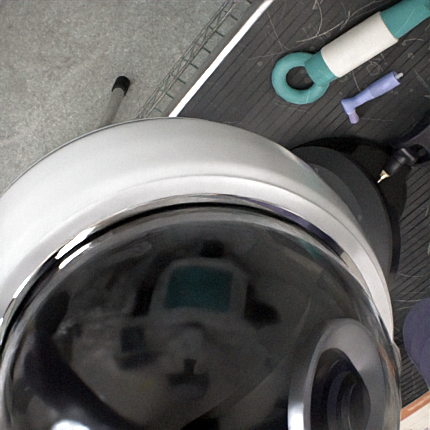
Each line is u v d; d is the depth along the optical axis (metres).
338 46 0.472
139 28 1.352
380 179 0.531
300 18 0.481
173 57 1.385
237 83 0.523
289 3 0.475
